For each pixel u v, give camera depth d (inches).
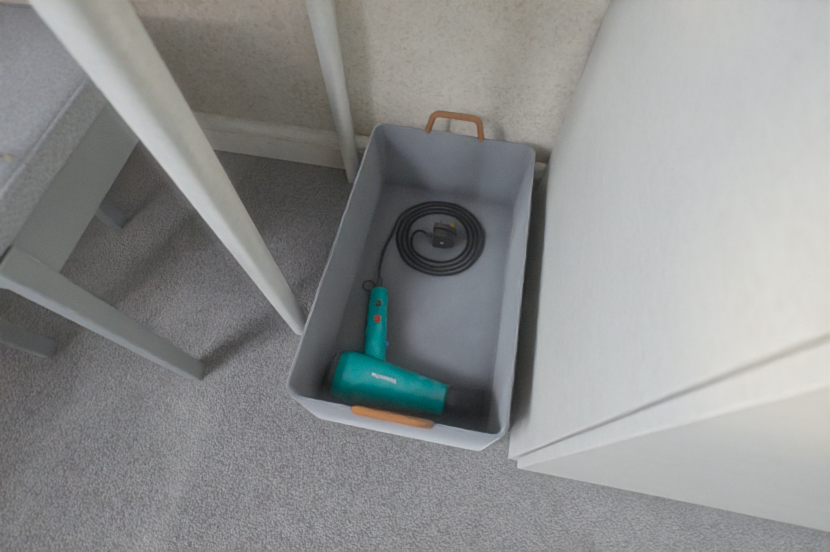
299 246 33.67
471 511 25.41
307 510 25.38
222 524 25.00
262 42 28.18
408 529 24.97
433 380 26.92
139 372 29.06
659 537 24.82
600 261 15.98
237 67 30.41
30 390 28.46
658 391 10.06
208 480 26.06
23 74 16.44
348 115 30.20
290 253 33.38
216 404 28.14
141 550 24.38
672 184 11.22
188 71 31.58
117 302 31.41
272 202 35.59
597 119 19.87
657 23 14.32
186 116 13.55
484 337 30.16
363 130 33.64
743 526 25.10
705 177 9.66
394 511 25.39
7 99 15.93
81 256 33.17
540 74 26.43
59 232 17.08
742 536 24.87
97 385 28.63
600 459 15.54
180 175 14.92
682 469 14.16
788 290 6.66
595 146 19.43
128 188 36.22
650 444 11.55
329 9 23.24
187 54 30.21
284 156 37.27
